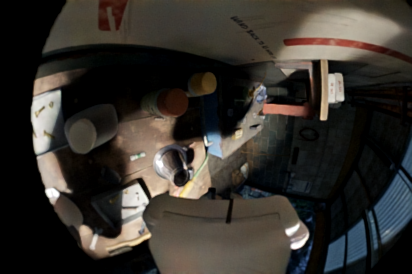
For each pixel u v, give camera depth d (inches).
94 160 5.19
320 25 3.60
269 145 107.17
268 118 103.25
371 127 48.86
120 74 8.04
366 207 23.75
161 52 9.50
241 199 5.77
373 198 21.99
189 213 3.82
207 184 22.07
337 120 70.01
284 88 90.66
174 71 14.56
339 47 5.16
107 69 6.44
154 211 3.12
